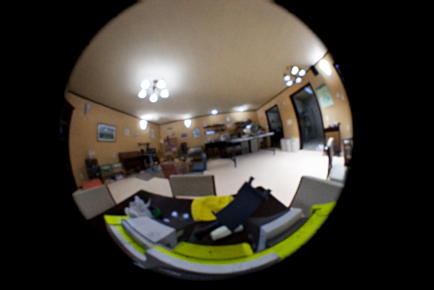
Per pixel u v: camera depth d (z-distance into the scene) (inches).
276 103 91.36
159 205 10.84
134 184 44.36
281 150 86.20
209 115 173.36
